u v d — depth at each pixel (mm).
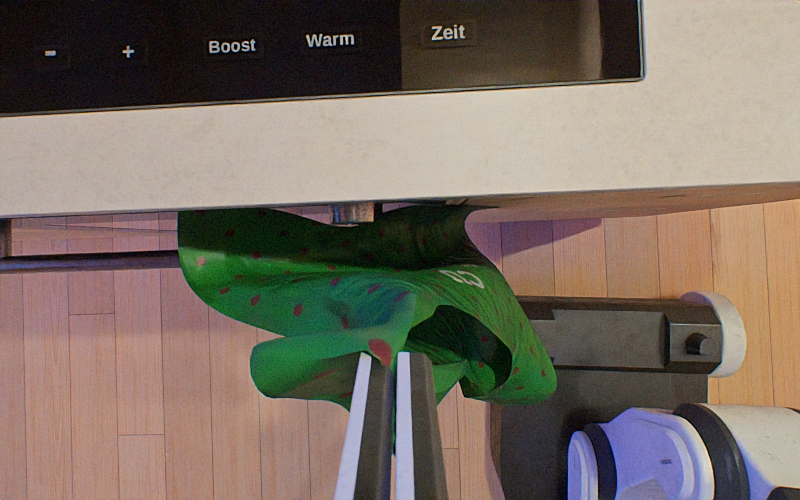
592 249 1143
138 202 265
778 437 502
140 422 1203
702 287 1125
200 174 264
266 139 262
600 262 1141
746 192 470
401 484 73
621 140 250
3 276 1232
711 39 248
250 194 262
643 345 946
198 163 264
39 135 270
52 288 1224
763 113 246
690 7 249
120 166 266
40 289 1226
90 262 495
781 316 1113
